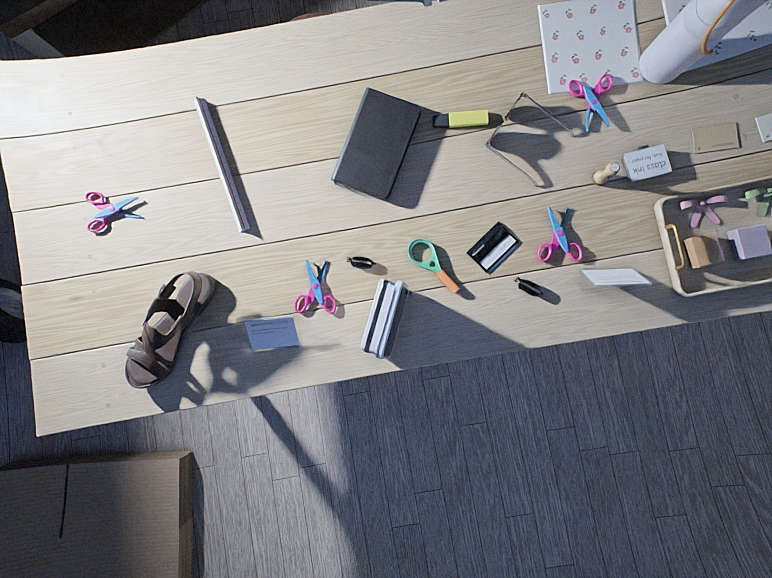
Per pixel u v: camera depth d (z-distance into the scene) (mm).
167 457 1669
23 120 1077
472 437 1705
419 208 1028
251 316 1024
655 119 1022
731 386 1685
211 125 1055
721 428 1676
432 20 1059
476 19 1055
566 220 1011
